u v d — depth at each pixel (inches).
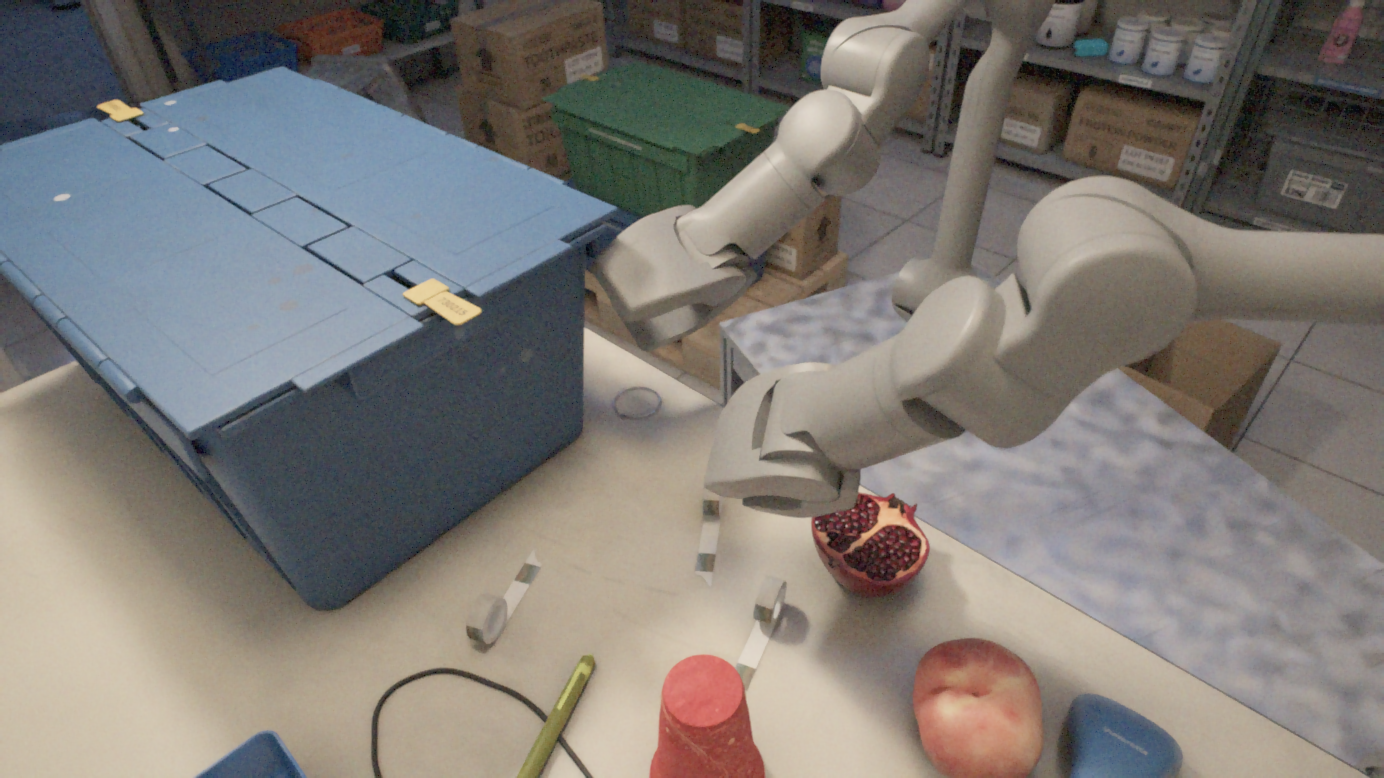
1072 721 22.24
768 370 43.60
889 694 24.74
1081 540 34.59
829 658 25.70
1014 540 34.69
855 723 24.09
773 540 29.26
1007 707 21.03
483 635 25.59
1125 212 14.64
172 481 32.26
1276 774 22.66
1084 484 36.95
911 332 17.32
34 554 29.69
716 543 29.18
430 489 27.98
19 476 32.69
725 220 28.33
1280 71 95.96
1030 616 26.63
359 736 24.20
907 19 27.78
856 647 25.96
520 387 28.99
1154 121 110.98
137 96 131.44
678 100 85.90
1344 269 14.35
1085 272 14.13
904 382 16.82
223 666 26.06
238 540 29.92
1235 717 23.91
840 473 21.34
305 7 144.30
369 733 24.26
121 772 23.58
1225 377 78.47
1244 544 34.21
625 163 84.47
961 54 130.68
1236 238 14.76
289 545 24.61
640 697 24.88
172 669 26.03
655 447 32.95
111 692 25.49
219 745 24.11
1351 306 14.54
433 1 151.91
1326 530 34.64
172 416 19.79
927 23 28.09
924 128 131.90
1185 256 14.52
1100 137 116.73
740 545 29.13
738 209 28.17
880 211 119.81
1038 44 116.70
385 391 24.40
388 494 26.56
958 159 36.30
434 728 24.32
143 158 30.87
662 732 20.71
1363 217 99.00
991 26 120.57
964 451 38.71
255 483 22.53
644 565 28.58
